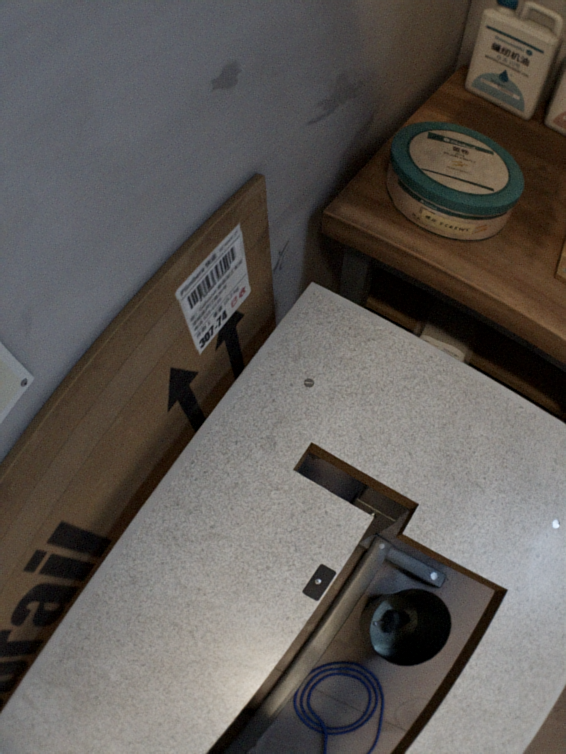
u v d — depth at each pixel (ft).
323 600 3.729
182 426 1.897
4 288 0.814
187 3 0.756
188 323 1.533
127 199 1.016
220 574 1.543
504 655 1.387
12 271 0.813
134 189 1.018
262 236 1.679
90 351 1.174
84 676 1.338
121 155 0.912
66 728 1.225
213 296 1.592
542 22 2.143
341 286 2.501
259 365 1.892
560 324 1.771
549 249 1.953
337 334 1.957
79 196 0.874
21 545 1.198
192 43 0.861
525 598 1.482
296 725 3.206
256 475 1.702
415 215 1.926
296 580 1.538
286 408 1.815
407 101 2.395
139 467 1.716
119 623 1.444
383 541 3.757
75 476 1.335
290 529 1.618
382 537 3.971
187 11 0.774
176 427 1.849
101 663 1.369
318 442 1.758
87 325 1.132
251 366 1.891
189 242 1.330
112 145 0.870
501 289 1.837
